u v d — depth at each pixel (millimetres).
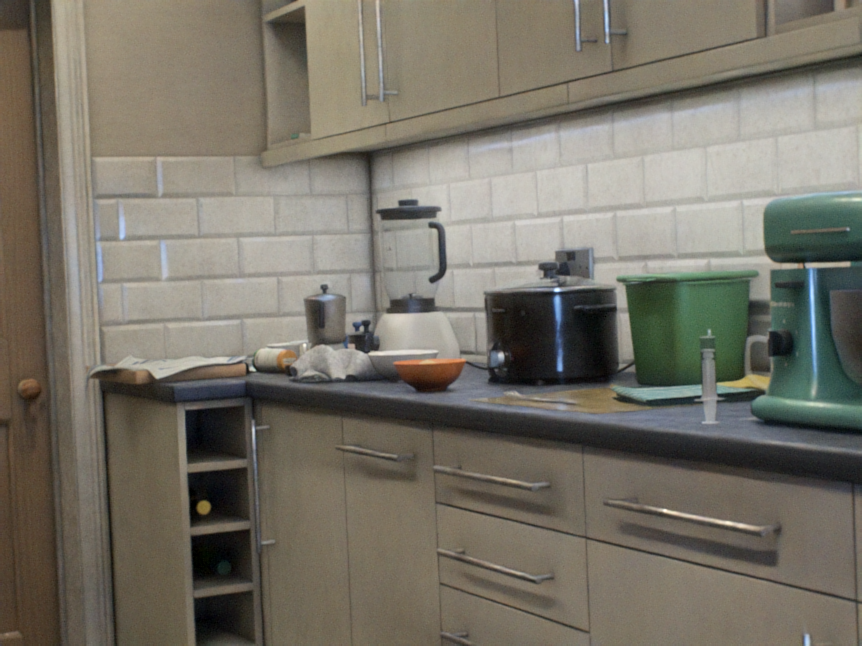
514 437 2671
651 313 2994
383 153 4433
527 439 2634
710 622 2221
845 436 2064
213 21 4309
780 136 2958
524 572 2665
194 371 3785
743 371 2991
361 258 4502
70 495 4210
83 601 4171
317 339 3903
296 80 4395
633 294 3039
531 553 2642
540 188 3705
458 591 2877
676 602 2289
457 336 4102
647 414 2471
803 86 2890
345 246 4479
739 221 3074
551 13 3027
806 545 2034
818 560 2015
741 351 2983
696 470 2230
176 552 3709
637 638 2381
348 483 3278
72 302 4141
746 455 2099
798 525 2046
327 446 3363
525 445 2640
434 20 3442
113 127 4191
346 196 4483
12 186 4268
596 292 3155
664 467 2297
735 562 2164
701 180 3169
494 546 2751
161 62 4246
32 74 4278
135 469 3960
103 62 4177
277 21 4347
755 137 3021
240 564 3806
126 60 4204
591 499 2472
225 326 4326
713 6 2595
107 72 4182
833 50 2359
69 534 4240
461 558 2765
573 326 3133
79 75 4132
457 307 4094
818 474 1977
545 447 2585
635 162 3365
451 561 2895
